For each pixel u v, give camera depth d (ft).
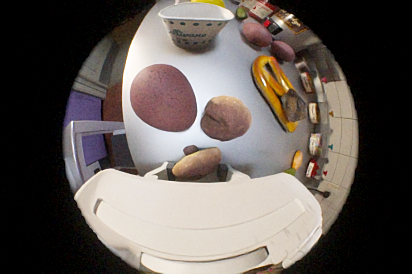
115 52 1.333
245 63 0.404
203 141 0.403
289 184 0.191
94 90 1.107
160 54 0.292
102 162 1.796
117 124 1.036
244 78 0.413
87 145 1.066
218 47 0.355
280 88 0.419
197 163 0.257
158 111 0.192
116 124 1.006
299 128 0.602
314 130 0.775
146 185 0.169
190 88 0.231
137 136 0.329
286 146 0.559
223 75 0.386
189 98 0.227
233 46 0.372
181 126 0.252
